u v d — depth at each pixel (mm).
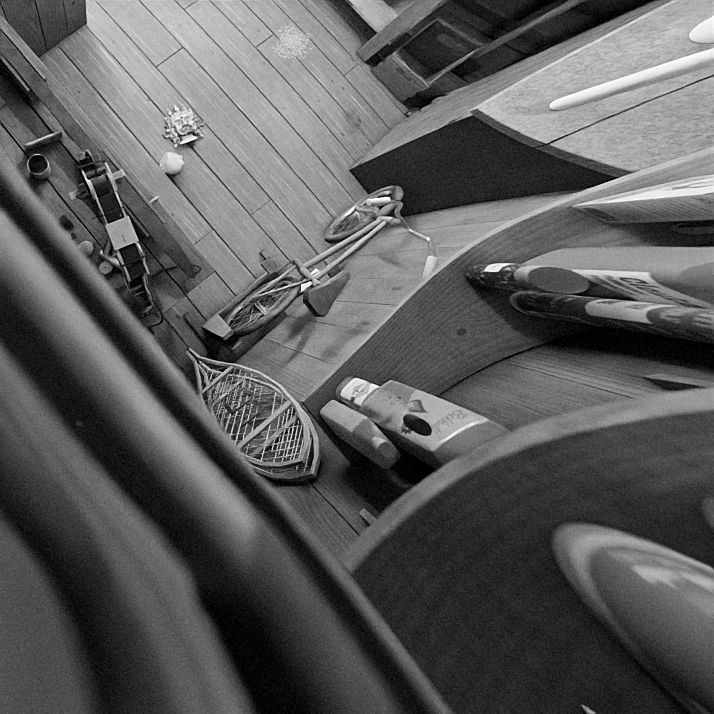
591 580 620
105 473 181
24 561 126
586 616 630
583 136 1500
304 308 2188
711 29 1517
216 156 2379
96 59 2455
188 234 2319
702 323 929
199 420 345
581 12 2433
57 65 2449
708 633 588
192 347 2239
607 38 1539
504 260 1084
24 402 239
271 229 2324
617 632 622
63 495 212
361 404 912
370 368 1045
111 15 2493
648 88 1516
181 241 1490
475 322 1062
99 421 173
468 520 635
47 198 1509
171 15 2495
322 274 1782
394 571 624
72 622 186
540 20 2248
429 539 630
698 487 651
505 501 639
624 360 1000
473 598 626
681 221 1098
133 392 184
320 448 1147
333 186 2358
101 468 180
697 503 648
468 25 2489
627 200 1059
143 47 2466
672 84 1516
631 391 951
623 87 1438
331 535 920
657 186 1099
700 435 658
